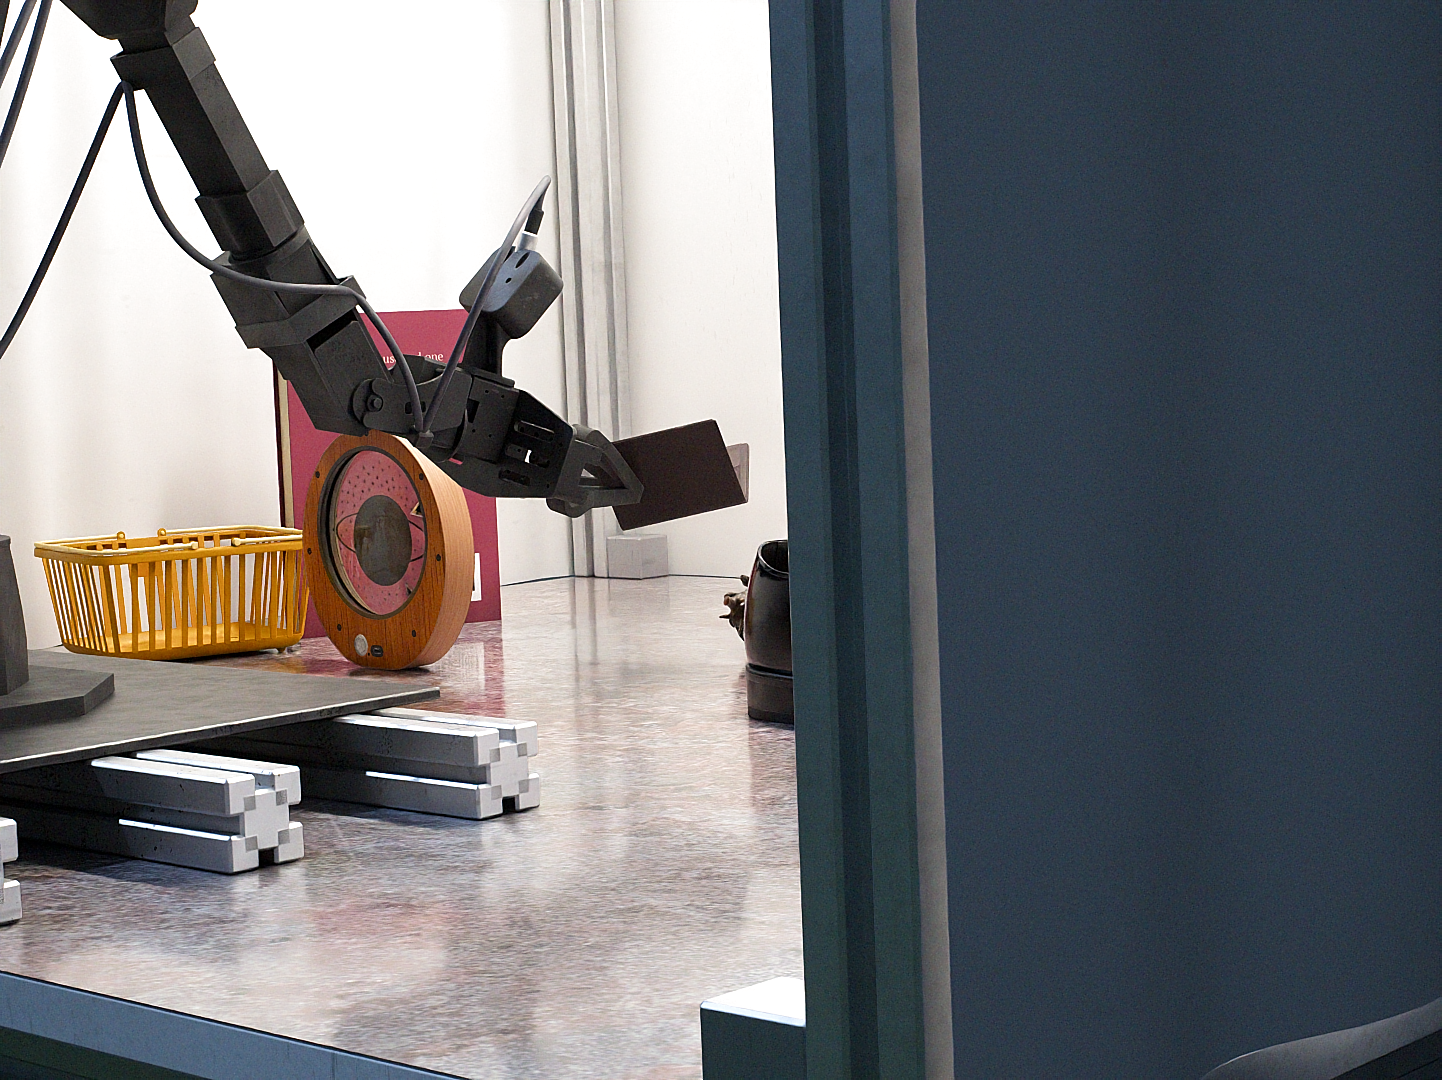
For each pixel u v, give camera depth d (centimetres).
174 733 124.3
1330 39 82.3
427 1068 83.7
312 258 151.9
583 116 236.1
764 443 231.8
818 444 71.1
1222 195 79.4
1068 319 72.0
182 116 147.1
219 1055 90.7
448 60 230.9
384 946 100.4
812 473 71.4
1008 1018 71.3
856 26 69.1
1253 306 80.7
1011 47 70.2
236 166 147.3
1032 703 71.6
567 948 99.0
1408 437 85.1
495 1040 86.7
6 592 133.4
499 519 236.0
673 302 237.4
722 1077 75.7
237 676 143.5
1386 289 84.1
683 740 146.3
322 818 127.2
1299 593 82.4
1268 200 81.0
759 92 229.0
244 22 214.2
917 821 70.2
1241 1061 82.1
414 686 136.8
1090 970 73.6
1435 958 87.1
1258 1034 82.1
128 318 207.5
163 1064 92.9
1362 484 83.7
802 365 71.3
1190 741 78.2
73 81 203.5
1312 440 82.4
